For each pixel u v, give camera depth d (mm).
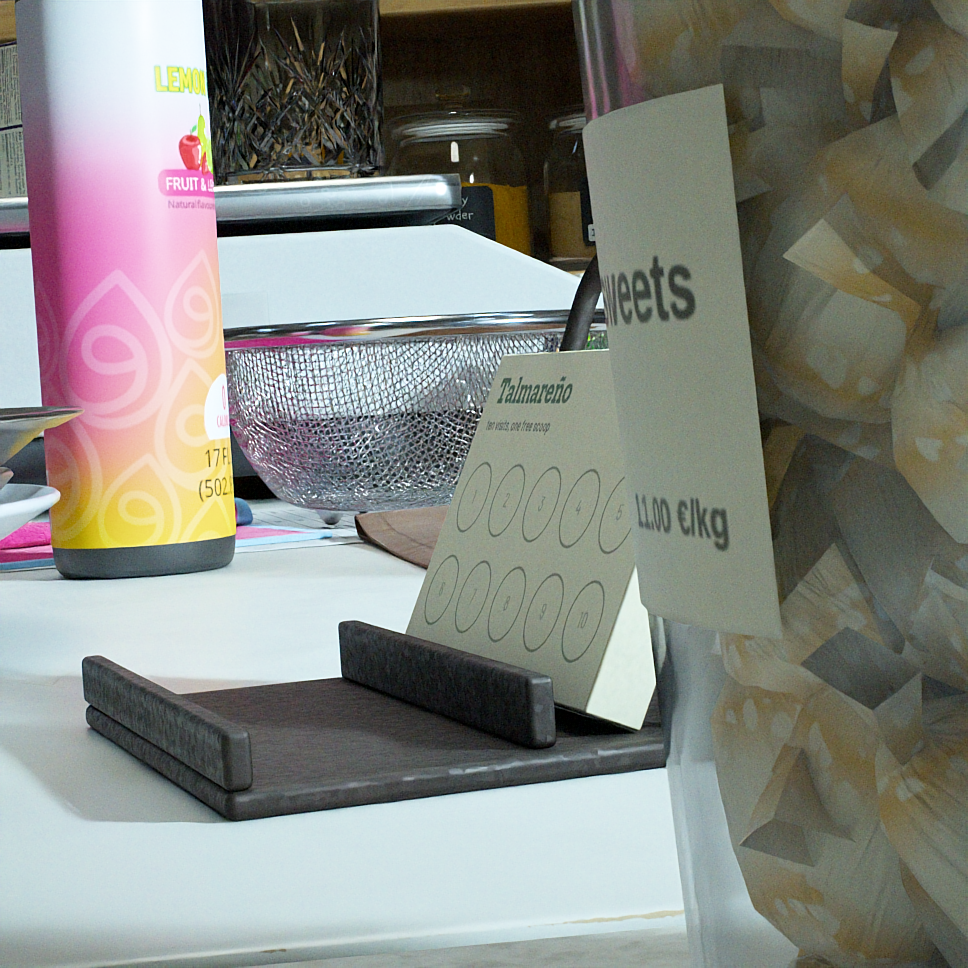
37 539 805
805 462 176
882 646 160
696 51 171
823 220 152
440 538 417
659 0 173
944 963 177
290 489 834
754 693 176
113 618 583
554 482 378
